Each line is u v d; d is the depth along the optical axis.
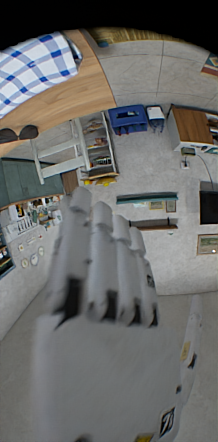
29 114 0.214
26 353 1.681
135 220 1.744
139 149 1.431
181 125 0.882
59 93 0.164
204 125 0.791
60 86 0.137
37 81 0.085
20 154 1.650
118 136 1.388
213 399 0.715
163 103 0.811
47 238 3.562
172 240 1.919
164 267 2.144
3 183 1.583
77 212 0.080
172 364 0.061
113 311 0.064
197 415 0.635
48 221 3.354
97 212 0.098
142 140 1.359
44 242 3.438
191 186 1.504
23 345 1.816
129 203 1.762
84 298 0.054
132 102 0.854
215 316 1.679
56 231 3.978
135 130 1.175
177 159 1.380
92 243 0.084
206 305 1.922
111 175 1.500
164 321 1.900
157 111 0.908
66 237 0.063
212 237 1.732
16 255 2.529
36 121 0.265
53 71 0.067
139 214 1.855
